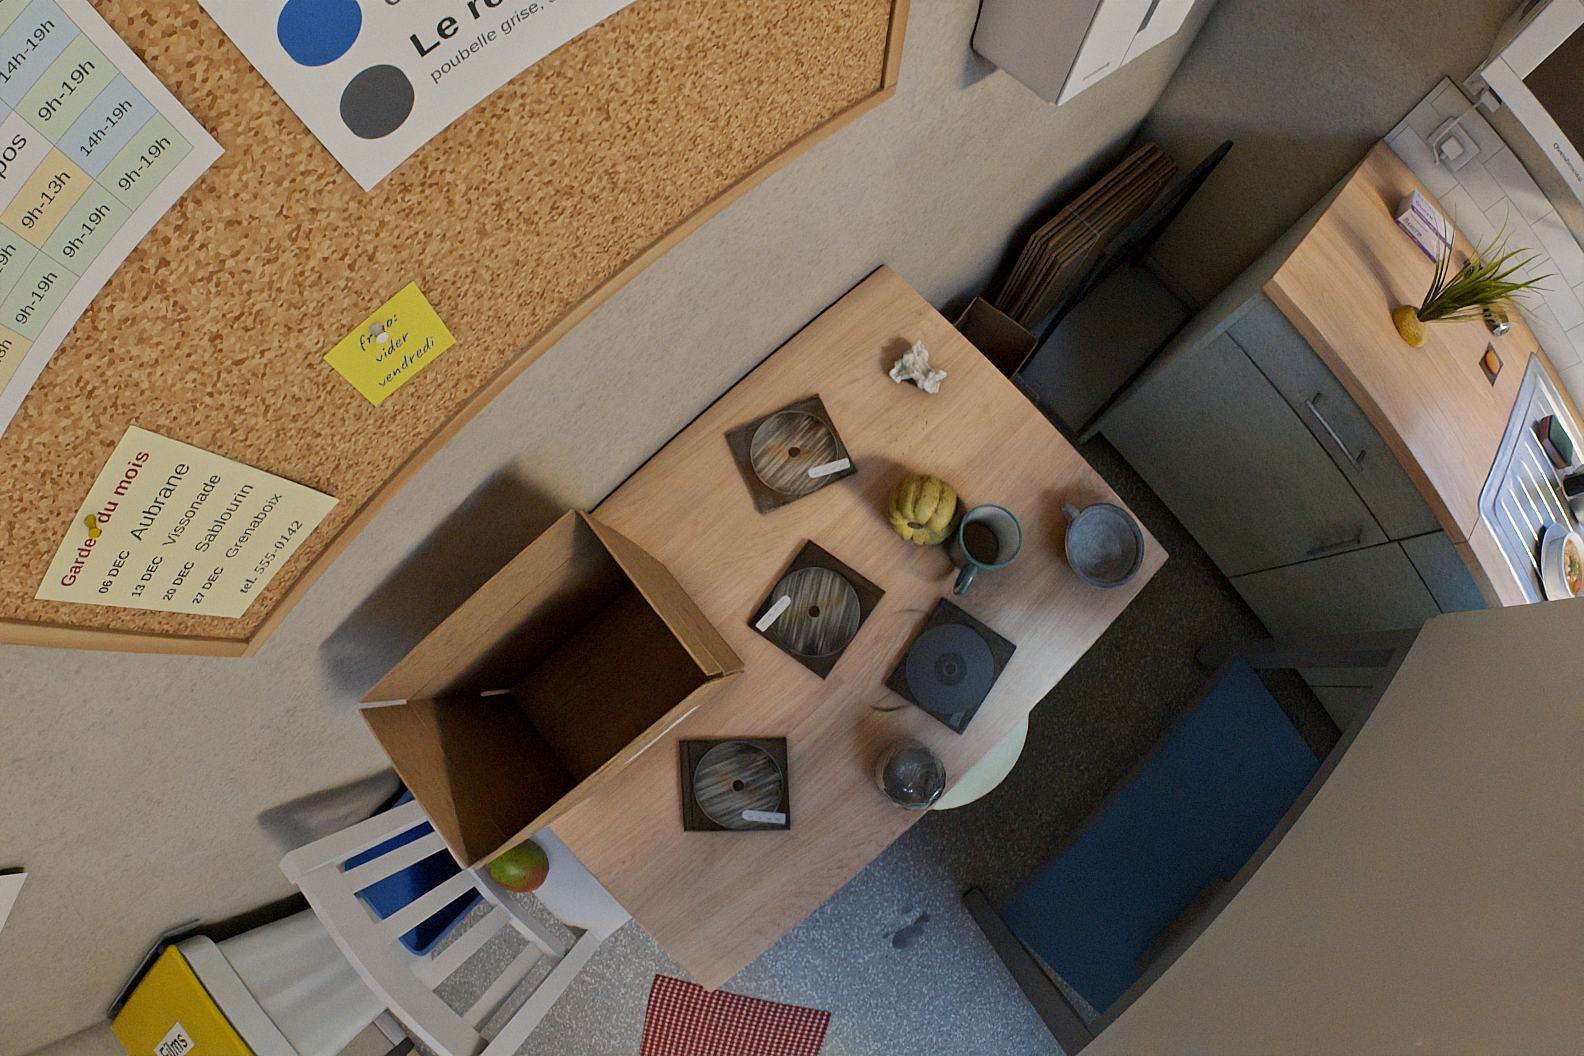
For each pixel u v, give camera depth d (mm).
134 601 346
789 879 884
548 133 368
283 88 211
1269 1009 585
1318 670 1446
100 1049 644
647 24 344
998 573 947
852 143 661
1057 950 1332
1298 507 1170
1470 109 673
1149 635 1673
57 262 168
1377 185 889
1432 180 870
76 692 343
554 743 911
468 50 272
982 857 1591
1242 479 1274
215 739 569
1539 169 639
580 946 1077
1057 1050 1501
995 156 968
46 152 131
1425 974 433
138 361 247
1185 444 1367
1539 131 444
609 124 399
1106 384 1737
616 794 901
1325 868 698
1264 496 1245
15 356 172
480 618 621
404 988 722
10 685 272
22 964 398
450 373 487
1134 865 1361
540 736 906
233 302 279
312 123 239
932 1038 1514
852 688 924
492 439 628
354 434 446
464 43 266
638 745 612
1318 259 856
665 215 533
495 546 813
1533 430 826
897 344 997
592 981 1535
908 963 1549
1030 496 964
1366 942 541
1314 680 1488
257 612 488
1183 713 1454
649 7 332
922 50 585
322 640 633
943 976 1543
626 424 834
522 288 475
